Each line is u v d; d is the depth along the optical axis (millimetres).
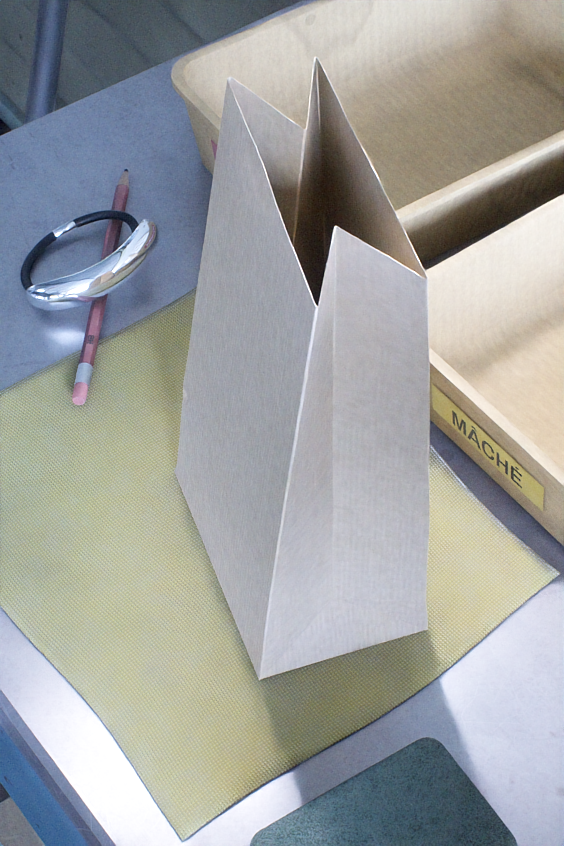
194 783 782
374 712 806
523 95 1072
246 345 731
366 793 747
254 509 761
